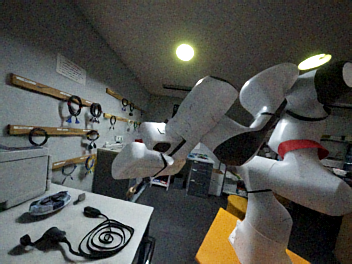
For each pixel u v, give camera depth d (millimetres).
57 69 716
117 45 1090
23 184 360
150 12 735
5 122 545
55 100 735
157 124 194
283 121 348
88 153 1065
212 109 153
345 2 546
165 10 709
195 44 934
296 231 1415
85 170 1062
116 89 1318
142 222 367
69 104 777
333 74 244
